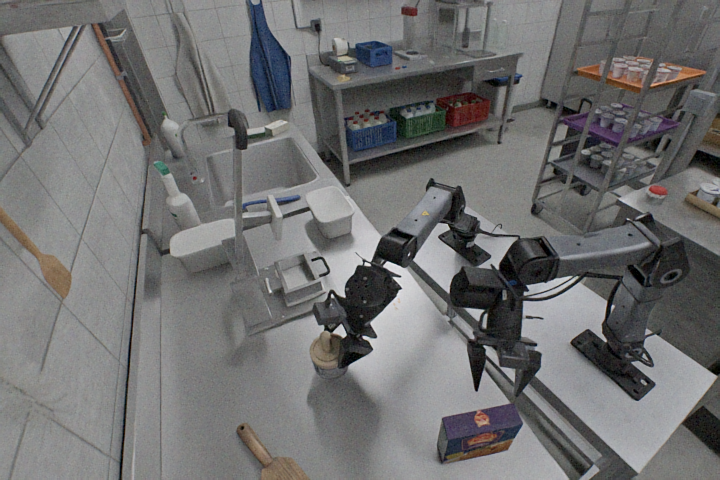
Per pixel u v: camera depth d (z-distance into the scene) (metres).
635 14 3.049
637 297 0.653
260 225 1.262
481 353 0.597
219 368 0.807
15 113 0.628
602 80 1.807
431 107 3.273
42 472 0.428
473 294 0.588
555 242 0.576
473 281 0.579
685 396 0.785
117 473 0.578
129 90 1.429
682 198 1.319
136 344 0.749
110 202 0.951
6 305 0.464
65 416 0.504
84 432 0.533
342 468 0.639
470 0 2.825
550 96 4.146
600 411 0.771
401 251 0.688
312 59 2.873
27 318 0.496
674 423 0.742
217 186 1.768
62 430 0.488
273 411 0.726
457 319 1.790
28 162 0.622
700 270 1.146
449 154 3.475
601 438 0.729
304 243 1.143
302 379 0.780
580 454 1.308
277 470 0.629
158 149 1.616
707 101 1.284
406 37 3.006
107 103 1.199
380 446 0.666
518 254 0.576
